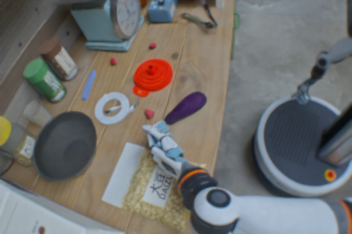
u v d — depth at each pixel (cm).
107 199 51.4
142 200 46.2
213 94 58.0
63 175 55.1
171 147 40.4
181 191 34.4
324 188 76.1
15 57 66.6
